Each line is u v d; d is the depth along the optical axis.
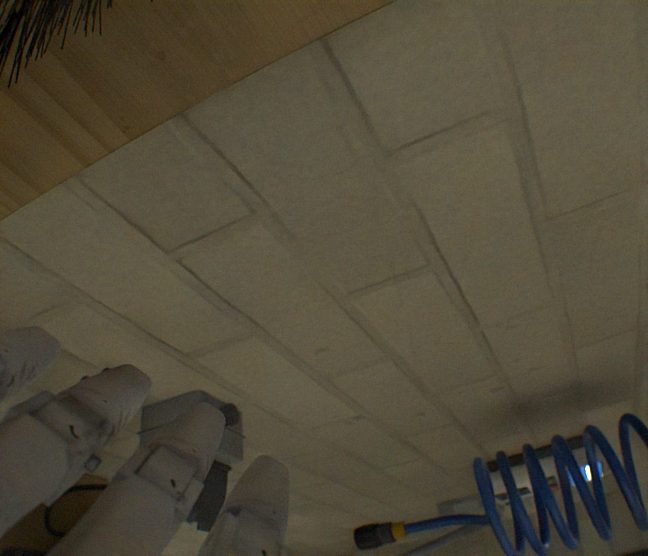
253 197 0.303
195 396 0.486
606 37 0.237
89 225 0.306
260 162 0.283
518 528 0.582
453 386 0.548
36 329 0.111
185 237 0.324
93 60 0.203
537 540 0.498
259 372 0.477
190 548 1.172
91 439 0.088
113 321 0.389
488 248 0.363
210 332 0.415
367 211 0.322
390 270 0.372
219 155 0.276
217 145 0.270
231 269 0.354
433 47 0.236
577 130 0.284
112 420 0.099
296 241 0.338
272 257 0.348
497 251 0.367
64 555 0.059
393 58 0.239
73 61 0.202
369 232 0.338
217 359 0.450
